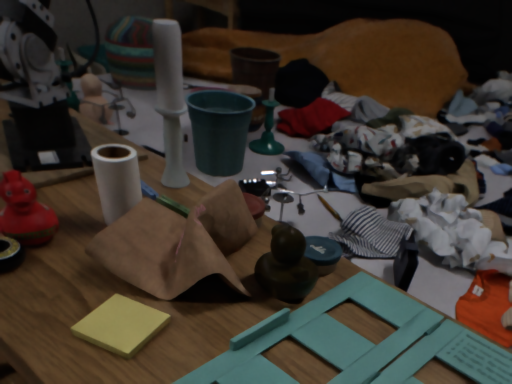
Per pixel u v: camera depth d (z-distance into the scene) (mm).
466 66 1926
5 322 499
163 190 737
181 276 543
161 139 1266
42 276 559
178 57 615
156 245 608
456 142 1122
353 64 1539
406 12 1792
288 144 1324
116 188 597
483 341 539
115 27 1423
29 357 468
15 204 544
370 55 1533
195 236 527
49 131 740
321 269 607
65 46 2786
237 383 460
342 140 1200
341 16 1802
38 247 600
